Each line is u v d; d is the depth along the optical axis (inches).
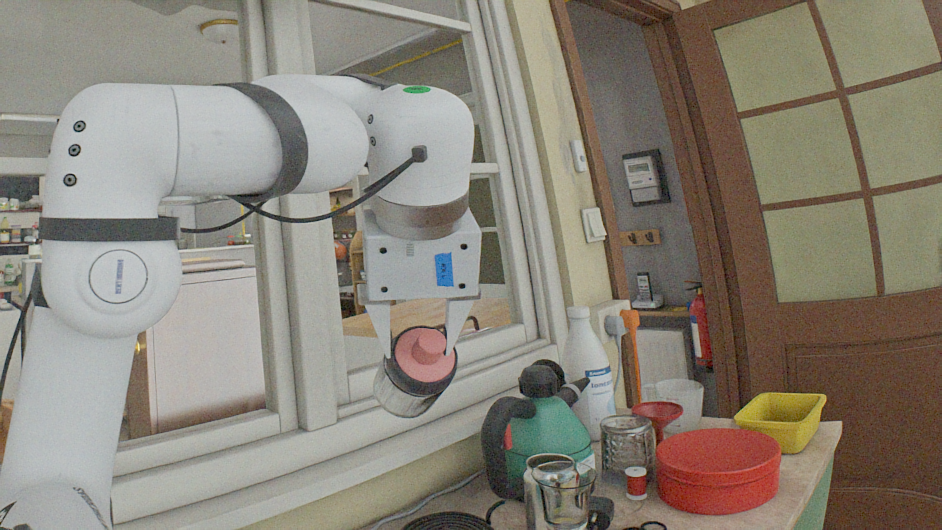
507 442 26.53
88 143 11.81
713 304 65.88
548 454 23.63
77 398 14.38
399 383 19.39
